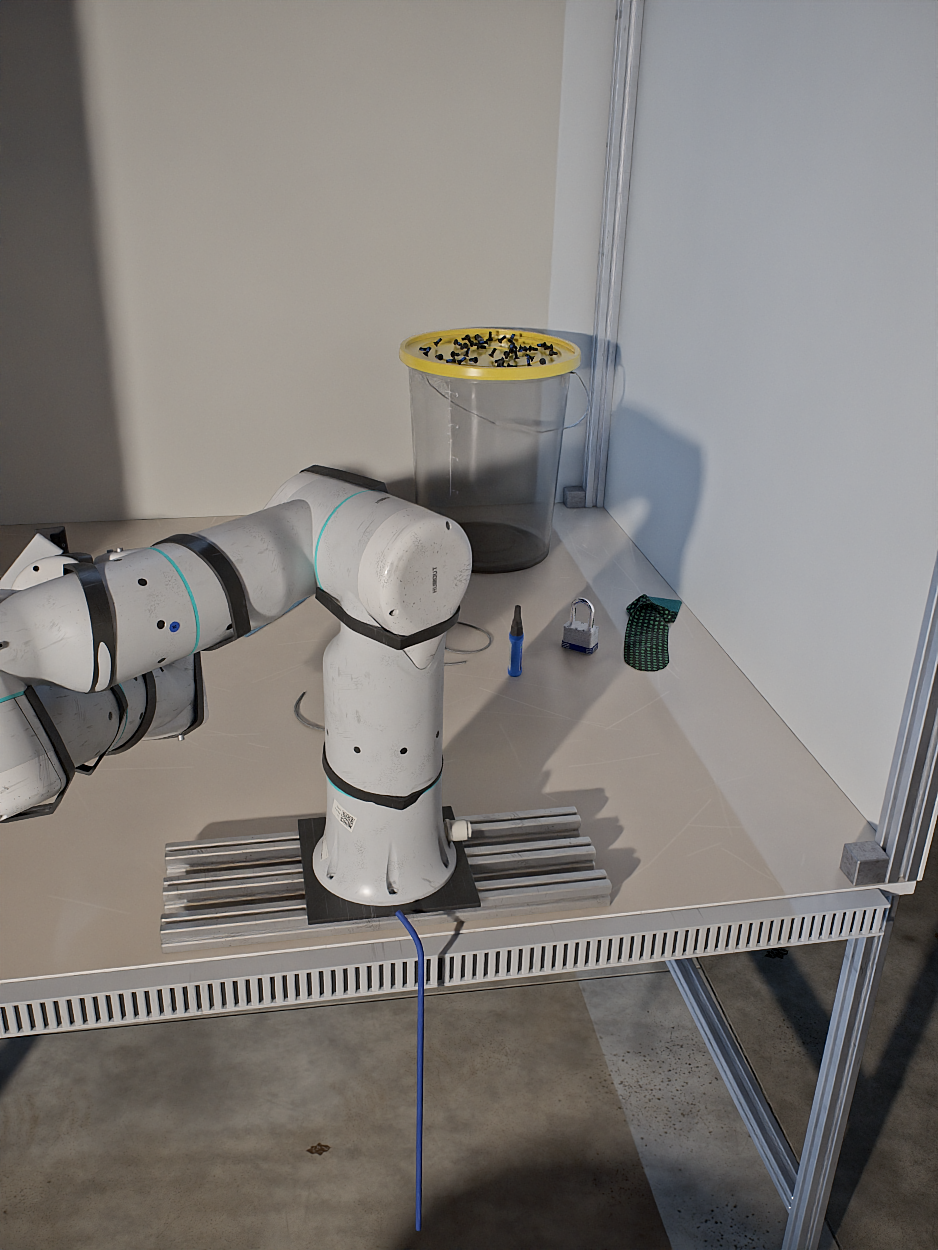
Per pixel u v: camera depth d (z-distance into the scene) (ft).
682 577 6.697
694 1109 6.716
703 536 6.351
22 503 7.451
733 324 5.806
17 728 3.062
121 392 7.269
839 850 4.617
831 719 5.051
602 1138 6.518
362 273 7.234
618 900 4.304
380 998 7.439
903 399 4.356
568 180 7.228
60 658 3.169
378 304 7.335
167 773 4.976
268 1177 6.233
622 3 6.735
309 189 6.966
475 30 6.764
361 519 3.615
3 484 7.376
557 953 4.136
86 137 6.622
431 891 4.118
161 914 4.018
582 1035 7.203
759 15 5.329
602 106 7.077
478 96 6.920
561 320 7.602
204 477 7.603
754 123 5.444
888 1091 6.874
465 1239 5.938
